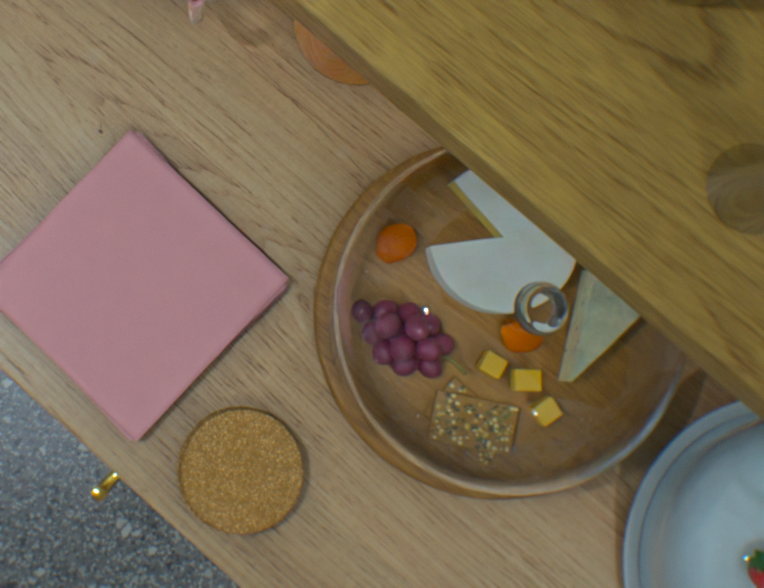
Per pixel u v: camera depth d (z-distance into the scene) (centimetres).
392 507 103.7
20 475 189.5
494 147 58.1
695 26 59.0
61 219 104.8
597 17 59.0
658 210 57.8
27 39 108.6
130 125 107.7
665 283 57.4
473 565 103.2
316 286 105.3
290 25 109.1
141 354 103.4
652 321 59.4
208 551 103.1
